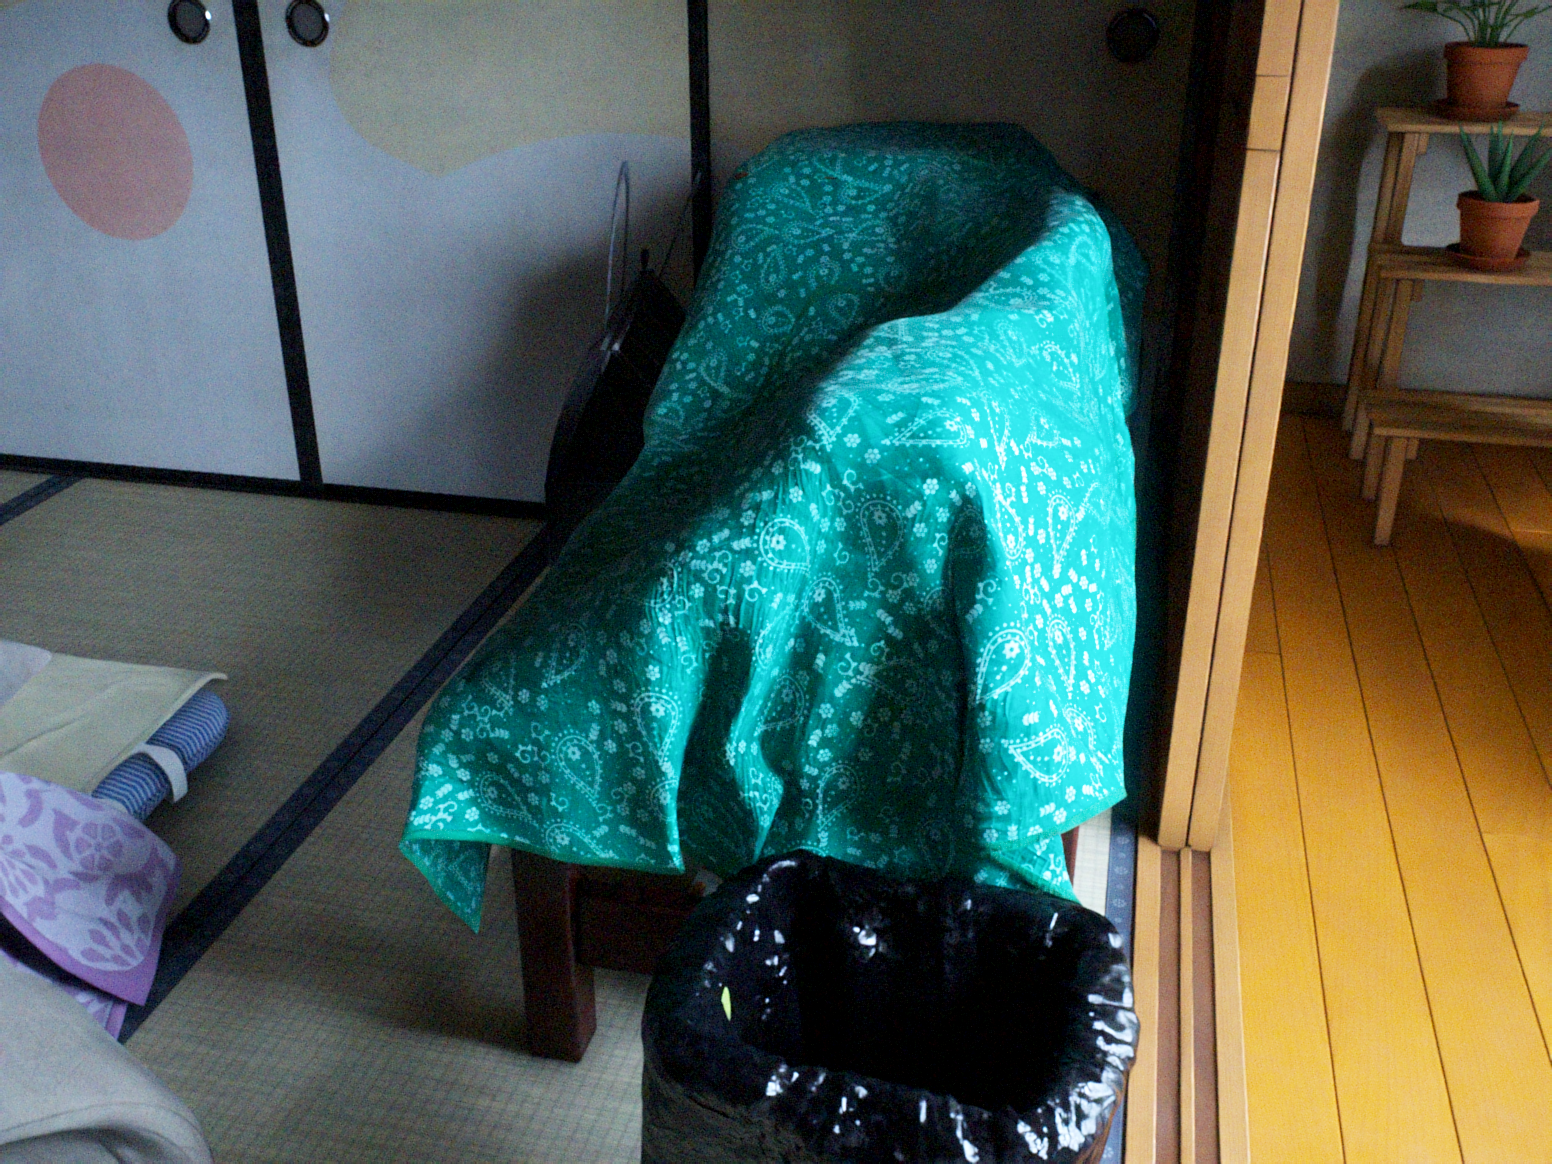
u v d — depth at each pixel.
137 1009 1.504
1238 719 1.996
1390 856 1.722
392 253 2.482
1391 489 2.451
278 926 1.620
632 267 2.395
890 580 1.084
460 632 2.231
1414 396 2.547
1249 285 1.453
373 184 2.440
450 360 2.538
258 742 1.957
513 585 2.374
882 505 1.065
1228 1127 1.353
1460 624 2.238
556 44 2.277
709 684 1.128
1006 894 1.099
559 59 2.285
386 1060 1.439
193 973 1.553
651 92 2.273
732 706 1.110
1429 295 2.942
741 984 1.107
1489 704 2.028
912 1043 1.124
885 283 1.718
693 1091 0.953
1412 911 1.633
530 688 1.152
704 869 1.661
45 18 2.453
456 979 1.542
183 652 2.180
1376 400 2.542
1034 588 1.130
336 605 2.314
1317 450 2.891
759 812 1.132
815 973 1.174
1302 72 1.373
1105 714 1.140
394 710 2.030
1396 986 1.525
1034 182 1.751
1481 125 2.566
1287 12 1.348
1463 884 1.675
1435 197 2.867
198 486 2.747
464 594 2.346
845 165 1.857
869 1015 1.135
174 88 2.451
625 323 2.012
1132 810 1.808
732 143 2.310
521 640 1.183
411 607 2.307
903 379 1.119
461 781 1.194
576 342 2.471
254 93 2.421
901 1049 1.132
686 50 2.235
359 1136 1.354
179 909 1.647
